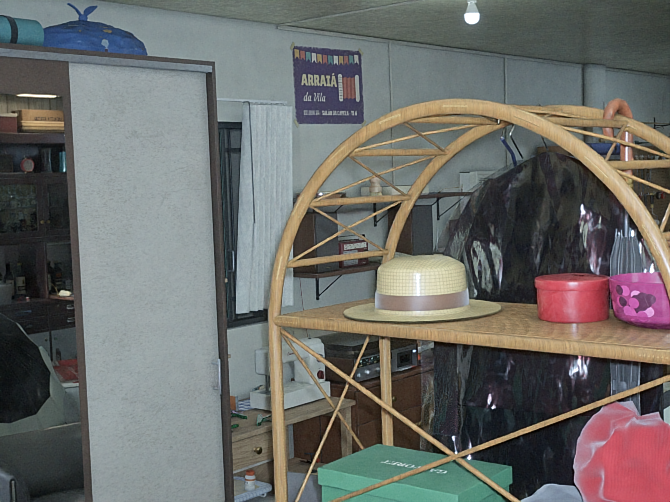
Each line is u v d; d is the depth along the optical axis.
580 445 1.645
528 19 5.156
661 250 1.369
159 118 3.716
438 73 6.080
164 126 3.735
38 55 3.289
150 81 3.681
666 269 1.366
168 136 3.751
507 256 1.980
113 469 3.594
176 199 3.786
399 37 5.644
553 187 1.913
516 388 1.972
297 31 5.122
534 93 6.957
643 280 1.688
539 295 1.697
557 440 1.928
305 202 1.800
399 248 5.640
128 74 3.605
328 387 4.828
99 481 3.550
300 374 4.818
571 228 1.916
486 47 6.246
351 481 1.850
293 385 4.775
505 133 6.681
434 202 6.079
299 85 5.145
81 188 3.465
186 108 3.814
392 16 4.890
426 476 1.820
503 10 4.837
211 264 3.928
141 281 3.670
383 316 1.783
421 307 1.765
